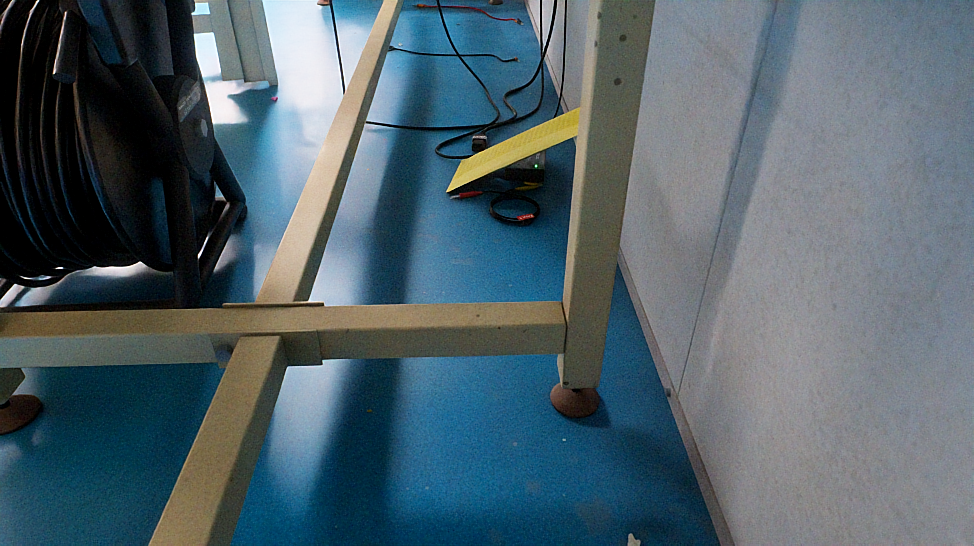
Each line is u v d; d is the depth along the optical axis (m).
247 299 0.802
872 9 0.326
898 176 0.308
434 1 2.149
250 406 0.497
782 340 0.424
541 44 1.425
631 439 0.620
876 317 0.327
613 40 0.433
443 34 1.815
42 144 0.609
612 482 0.580
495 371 0.697
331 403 0.658
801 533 0.406
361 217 0.970
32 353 0.575
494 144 1.193
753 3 0.458
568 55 1.270
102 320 0.582
